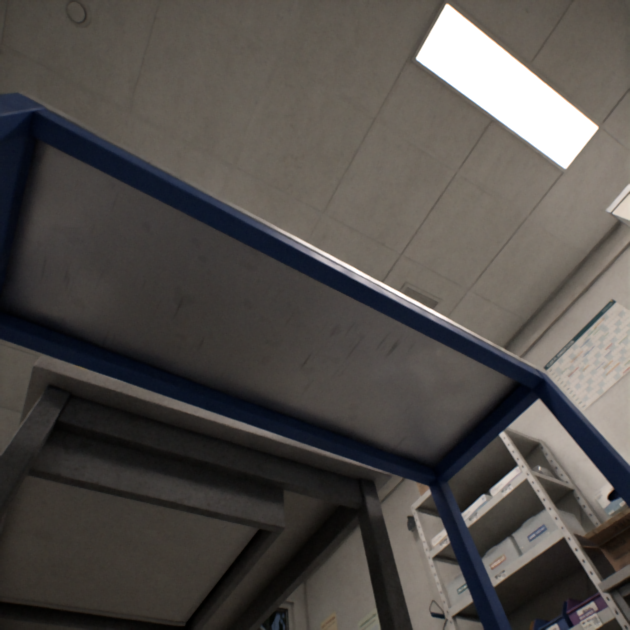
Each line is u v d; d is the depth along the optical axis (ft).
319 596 13.335
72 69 6.424
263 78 6.704
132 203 1.770
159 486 2.200
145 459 2.287
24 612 2.710
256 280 2.016
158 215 1.807
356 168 7.592
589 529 6.993
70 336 2.098
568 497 7.503
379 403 2.536
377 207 8.021
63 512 2.243
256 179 7.530
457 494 9.052
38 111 1.492
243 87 6.748
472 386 2.525
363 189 7.811
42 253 1.855
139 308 2.045
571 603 5.920
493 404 2.627
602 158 7.871
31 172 1.671
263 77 6.696
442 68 6.801
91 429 2.192
